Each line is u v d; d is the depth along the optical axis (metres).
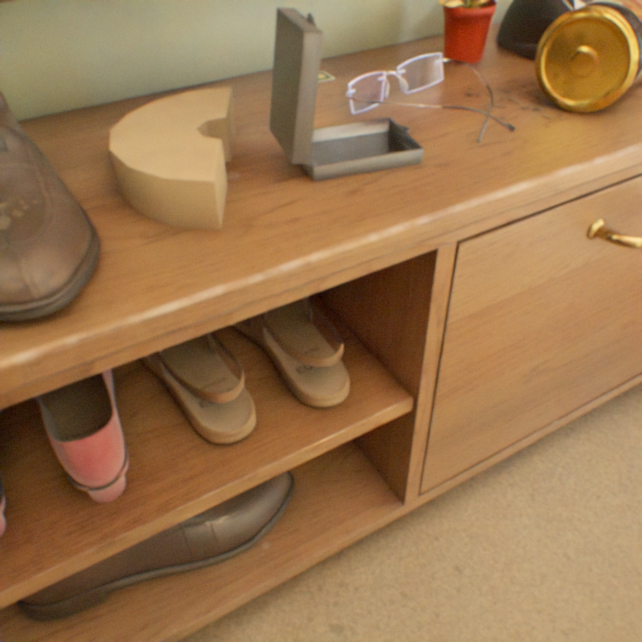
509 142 0.511
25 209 0.360
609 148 0.500
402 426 0.624
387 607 0.669
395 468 0.674
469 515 0.753
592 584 0.686
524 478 0.792
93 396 0.564
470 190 0.451
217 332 0.652
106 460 0.456
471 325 0.549
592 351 0.713
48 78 0.553
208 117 0.467
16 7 0.512
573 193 0.516
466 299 0.523
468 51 0.645
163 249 0.397
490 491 0.778
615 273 0.634
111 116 0.562
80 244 0.364
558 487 0.782
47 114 0.570
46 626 0.592
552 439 0.839
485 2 0.650
